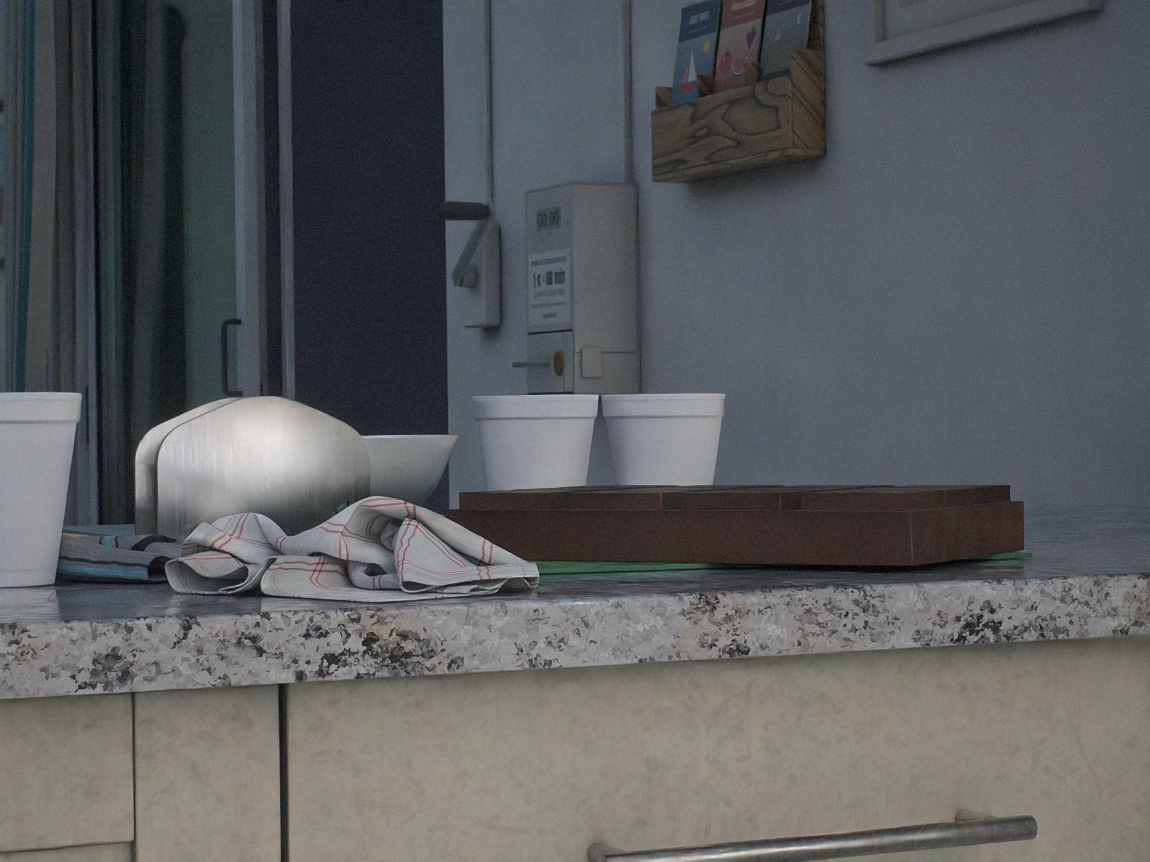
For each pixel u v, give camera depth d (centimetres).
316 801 112.0
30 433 125.5
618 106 336.8
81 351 608.9
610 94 341.6
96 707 107.9
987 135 262.9
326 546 118.9
